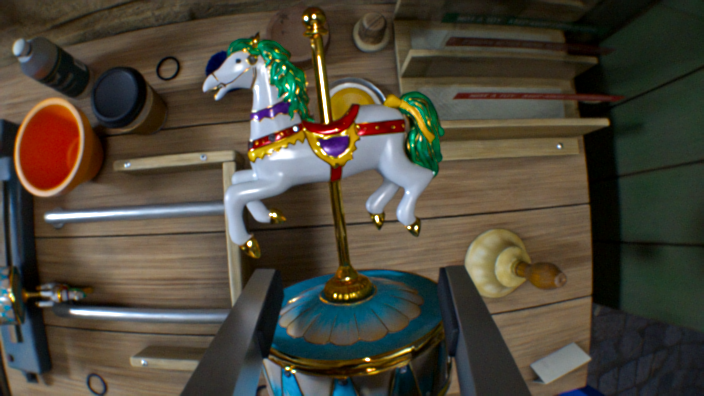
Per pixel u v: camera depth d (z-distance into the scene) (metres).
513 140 0.494
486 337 0.109
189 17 0.526
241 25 0.505
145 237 0.484
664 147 0.439
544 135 0.479
